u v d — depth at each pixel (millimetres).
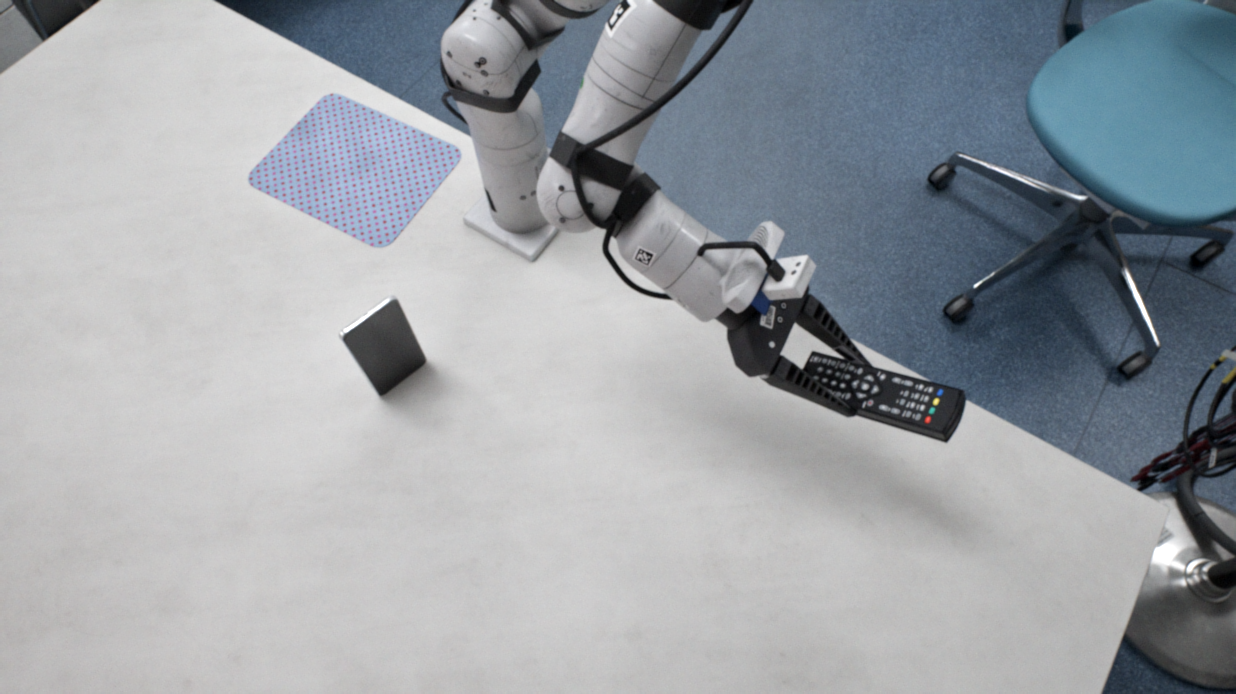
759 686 871
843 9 2492
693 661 884
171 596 929
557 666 885
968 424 1002
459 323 1084
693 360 1051
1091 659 876
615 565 933
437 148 1223
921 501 959
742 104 2324
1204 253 1997
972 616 899
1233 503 1765
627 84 638
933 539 938
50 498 985
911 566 925
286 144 1233
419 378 1048
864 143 2249
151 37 1348
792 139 2261
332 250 1143
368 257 1136
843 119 2290
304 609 919
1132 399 1882
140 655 900
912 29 2446
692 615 906
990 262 2062
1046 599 905
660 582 923
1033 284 2029
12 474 1001
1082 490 961
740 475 979
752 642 891
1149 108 1589
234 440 1015
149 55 1329
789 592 915
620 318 1082
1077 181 1599
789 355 1051
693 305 746
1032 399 1887
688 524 953
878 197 2163
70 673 893
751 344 751
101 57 1329
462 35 846
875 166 2211
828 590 915
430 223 1161
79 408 1040
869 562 928
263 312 1099
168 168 1218
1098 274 2038
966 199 2153
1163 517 944
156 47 1337
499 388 1039
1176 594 1636
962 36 2428
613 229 735
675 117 2308
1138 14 1667
